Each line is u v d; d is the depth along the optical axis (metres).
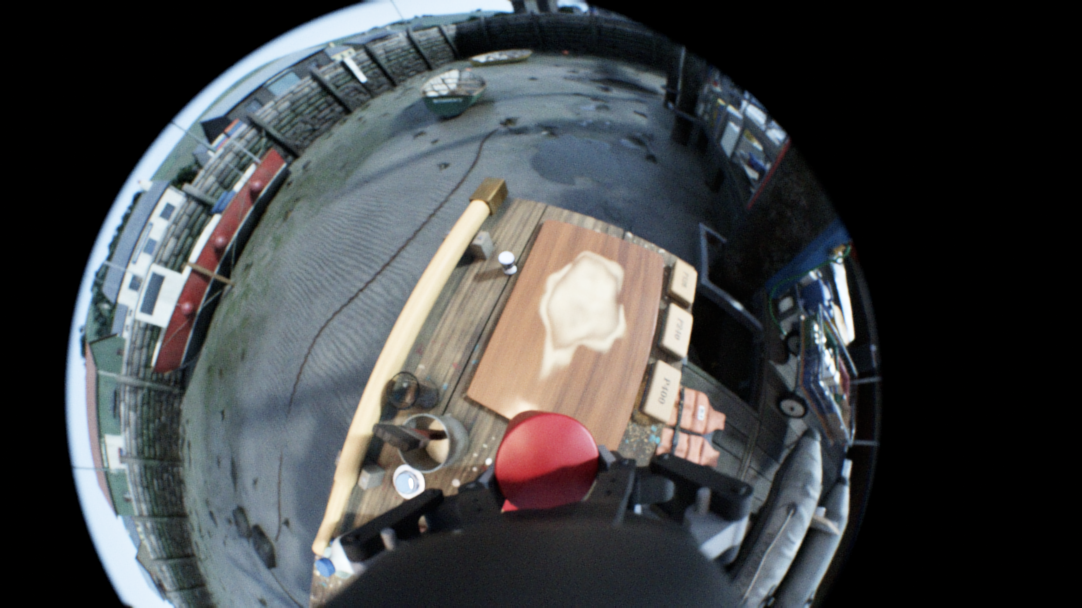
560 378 0.450
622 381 0.418
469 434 0.498
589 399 0.432
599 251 0.451
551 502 0.121
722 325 1.675
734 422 0.896
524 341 0.475
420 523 0.503
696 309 1.514
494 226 0.539
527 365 0.469
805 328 0.417
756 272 0.658
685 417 0.949
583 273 0.456
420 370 0.541
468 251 0.523
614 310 0.433
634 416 0.417
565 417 0.122
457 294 0.540
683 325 0.372
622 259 0.435
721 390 0.951
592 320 0.443
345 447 0.467
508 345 0.483
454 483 0.494
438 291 0.482
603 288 0.442
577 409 0.436
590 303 0.447
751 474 0.794
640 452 0.405
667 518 0.071
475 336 0.517
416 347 0.550
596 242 0.454
